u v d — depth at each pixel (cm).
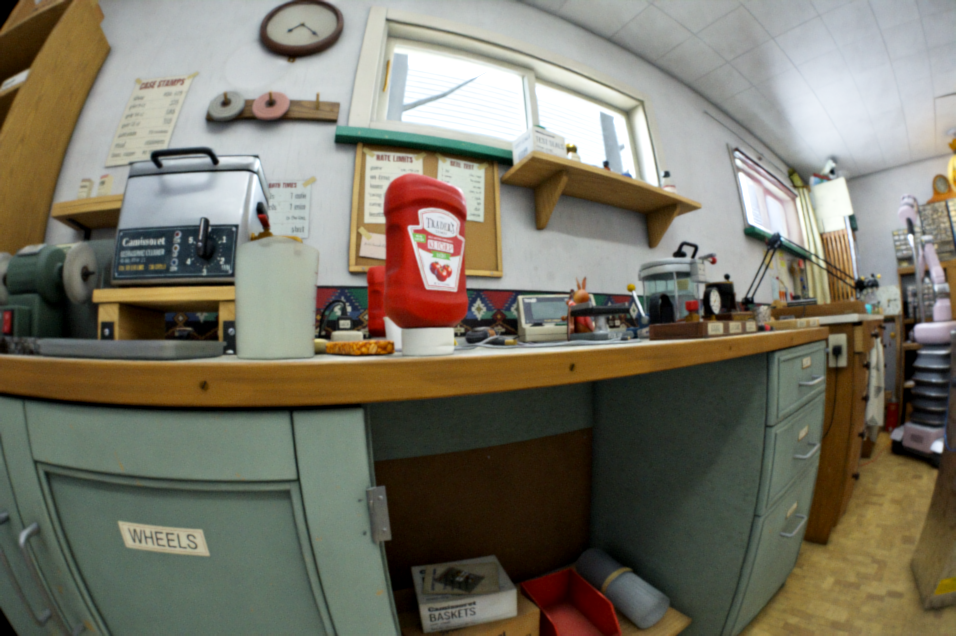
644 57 140.4
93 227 50.3
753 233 161.5
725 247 152.4
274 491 23.0
